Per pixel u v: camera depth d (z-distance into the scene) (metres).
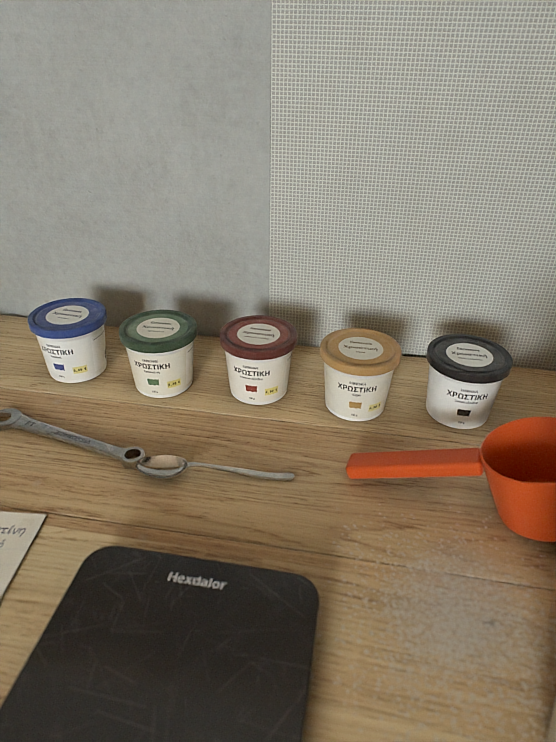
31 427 0.543
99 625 0.358
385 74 0.536
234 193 0.621
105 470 0.503
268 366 0.559
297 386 0.619
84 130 0.613
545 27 0.496
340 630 0.377
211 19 0.537
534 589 0.406
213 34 0.543
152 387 0.587
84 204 0.659
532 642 0.372
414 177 0.580
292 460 0.517
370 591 0.402
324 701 0.338
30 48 0.579
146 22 0.548
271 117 0.573
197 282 0.687
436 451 0.471
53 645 0.347
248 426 0.559
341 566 0.420
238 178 0.612
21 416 0.558
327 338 0.568
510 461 0.478
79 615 0.364
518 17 0.496
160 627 0.357
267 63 0.548
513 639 0.374
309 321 0.689
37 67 0.588
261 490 0.485
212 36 0.544
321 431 0.554
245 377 0.568
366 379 0.534
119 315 0.732
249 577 0.390
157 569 0.394
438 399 0.555
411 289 0.644
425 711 0.335
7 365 0.646
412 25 0.512
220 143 0.596
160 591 0.379
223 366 0.652
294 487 0.488
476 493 0.486
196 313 0.711
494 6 0.495
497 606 0.394
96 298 0.725
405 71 0.532
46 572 0.412
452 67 0.524
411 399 0.602
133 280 0.701
